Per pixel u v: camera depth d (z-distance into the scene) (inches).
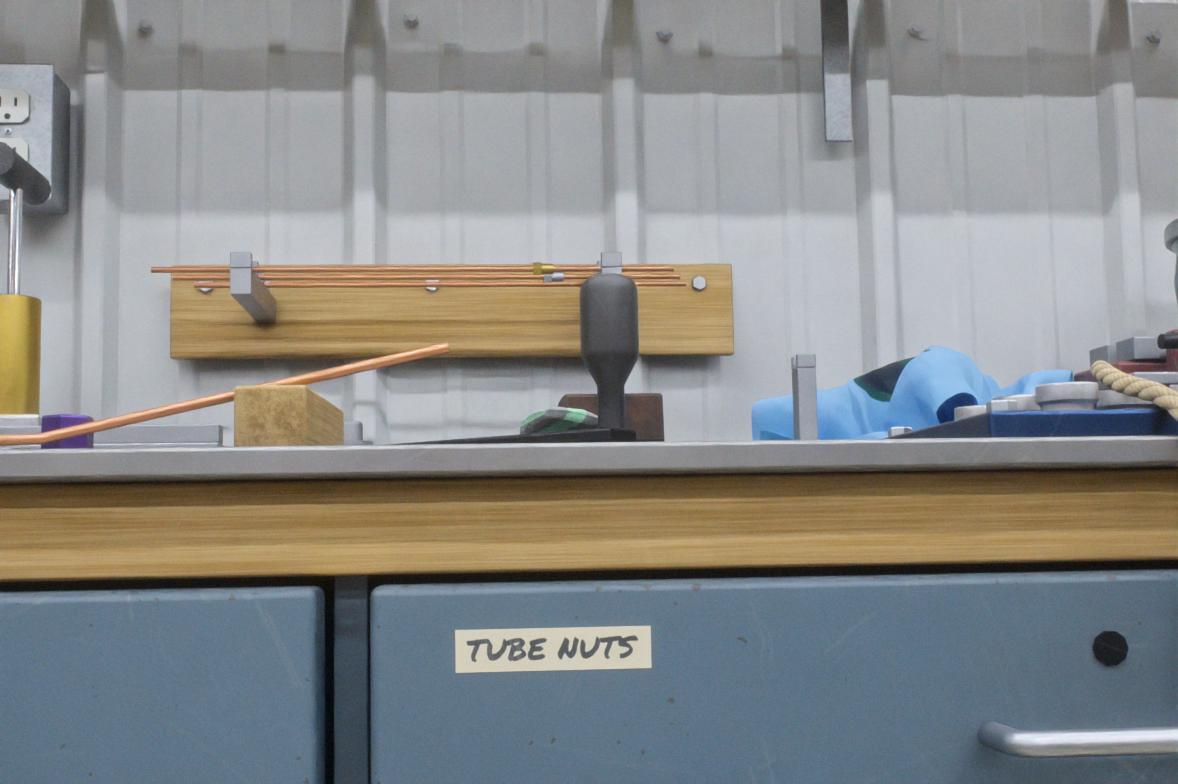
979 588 21.45
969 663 21.32
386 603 20.76
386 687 20.64
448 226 47.86
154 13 47.94
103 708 20.31
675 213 48.59
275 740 20.44
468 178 48.17
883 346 47.87
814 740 21.03
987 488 22.27
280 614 20.63
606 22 48.70
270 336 45.99
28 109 44.16
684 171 48.77
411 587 20.89
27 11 47.63
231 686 20.48
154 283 47.00
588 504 21.77
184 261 47.05
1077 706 21.38
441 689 20.70
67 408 46.37
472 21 48.75
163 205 47.29
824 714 21.08
